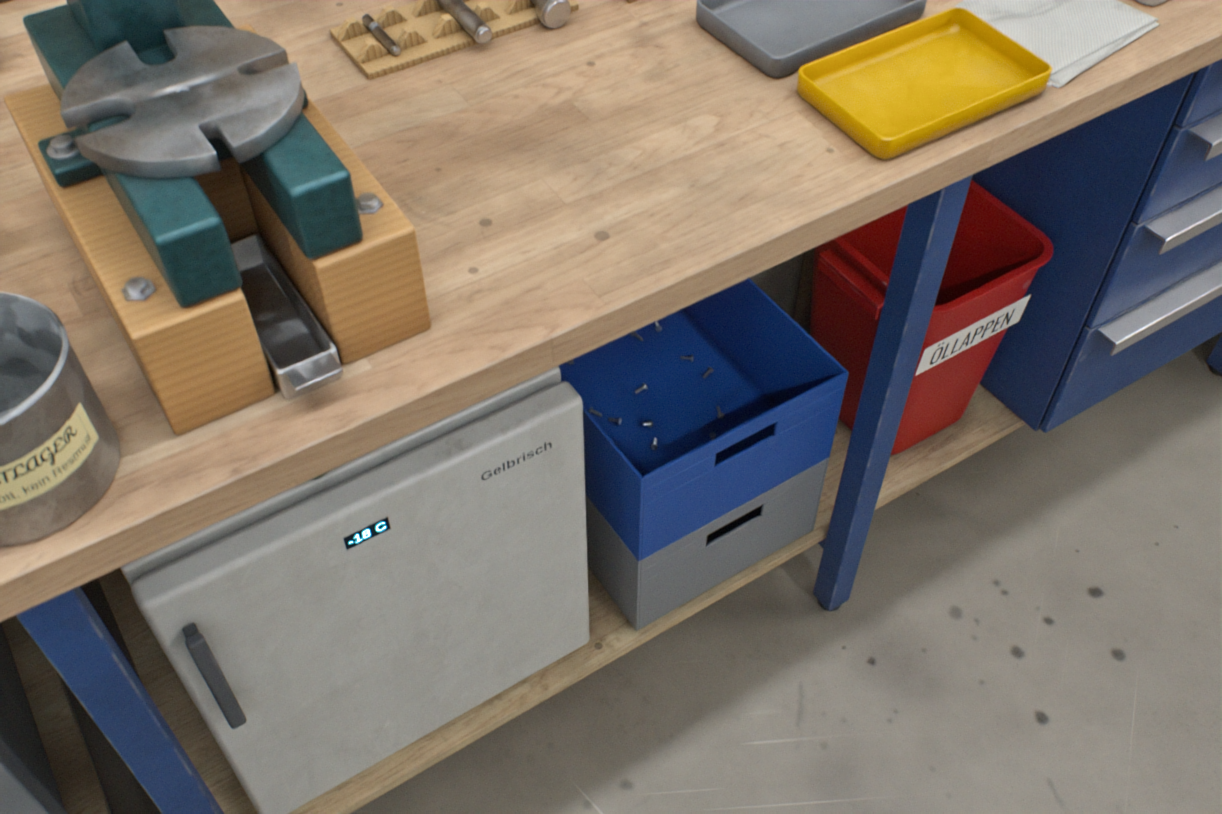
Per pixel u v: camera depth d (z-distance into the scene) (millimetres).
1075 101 1085
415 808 1567
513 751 1618
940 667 1704
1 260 940
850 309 1608
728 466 1386
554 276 929
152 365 768
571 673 1508
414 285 850
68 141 839
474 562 1223
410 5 1176
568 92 1093
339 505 1056
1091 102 1102
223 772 1423
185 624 1030
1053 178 1532
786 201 990
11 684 1429
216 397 816
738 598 1778
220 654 1086
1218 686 1687
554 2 1138
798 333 1454
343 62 1124
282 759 1268
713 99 1086
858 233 1684
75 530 770
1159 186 1411
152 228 723
